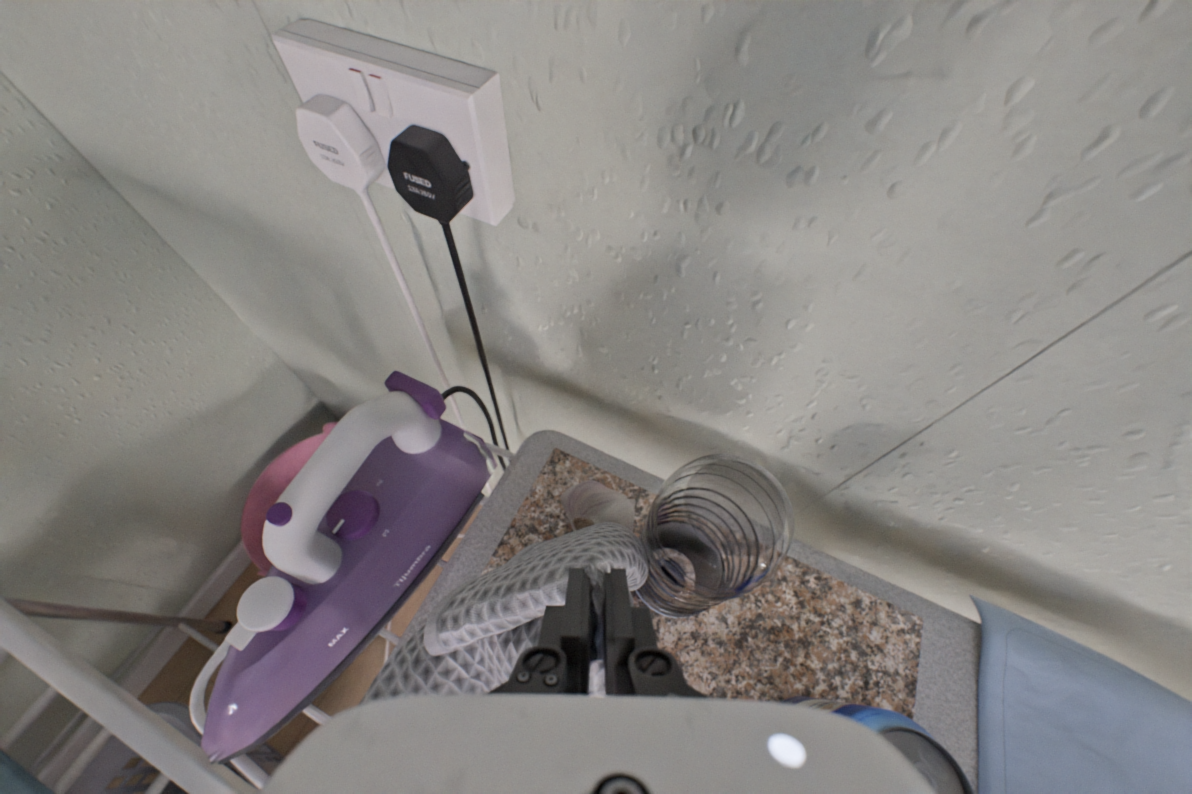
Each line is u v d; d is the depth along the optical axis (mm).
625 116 249
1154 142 169
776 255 275
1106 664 351
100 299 710
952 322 259
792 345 326
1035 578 416
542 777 63
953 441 329
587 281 370
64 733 853
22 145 577
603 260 343
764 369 358
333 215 463
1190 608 356
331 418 1286
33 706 586
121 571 913
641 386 457
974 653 352
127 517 881
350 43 273
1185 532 301
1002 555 411
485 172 287
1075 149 180
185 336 845
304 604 311
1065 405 268
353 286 573
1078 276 213
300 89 299
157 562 977
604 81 240
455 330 543
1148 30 150
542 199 323
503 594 182
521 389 592
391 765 65
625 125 253
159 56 387
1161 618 381
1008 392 278
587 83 245
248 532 1022
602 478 414
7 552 731
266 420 1087
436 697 78
